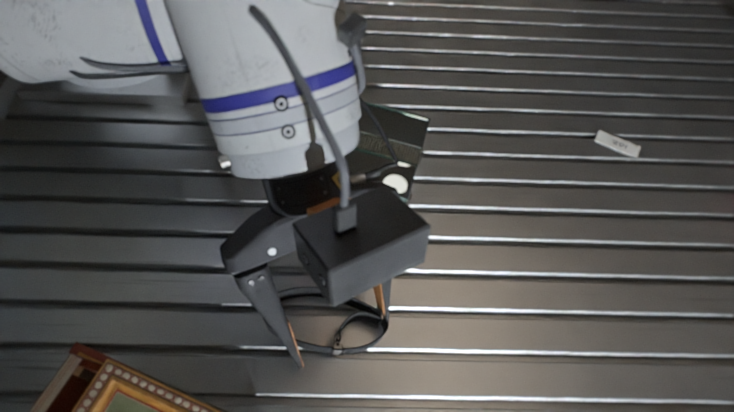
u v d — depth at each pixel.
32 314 0.363
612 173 0.475
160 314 0.368
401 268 0.213
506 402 0.351
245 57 0.185
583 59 0.593
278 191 0.248
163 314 0.368
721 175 0.480
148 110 0.499
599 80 0.562
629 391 0.348
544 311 0.384
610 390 0.348
